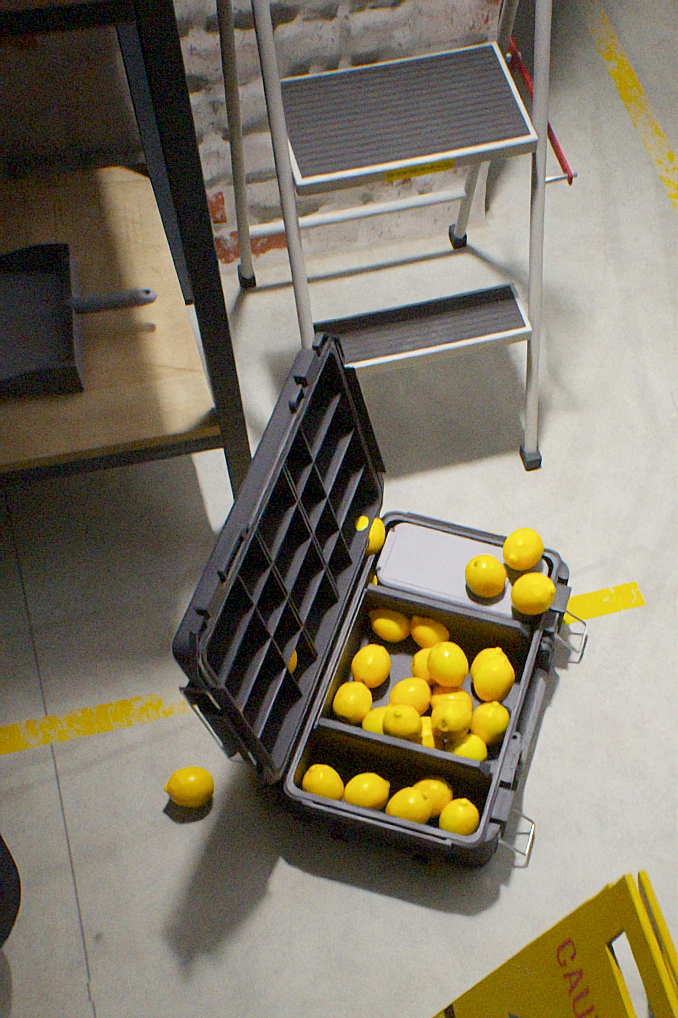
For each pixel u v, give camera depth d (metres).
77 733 1.702
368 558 1.712
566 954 1.117
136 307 1.750
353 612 1.669
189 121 1.271
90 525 1.871
